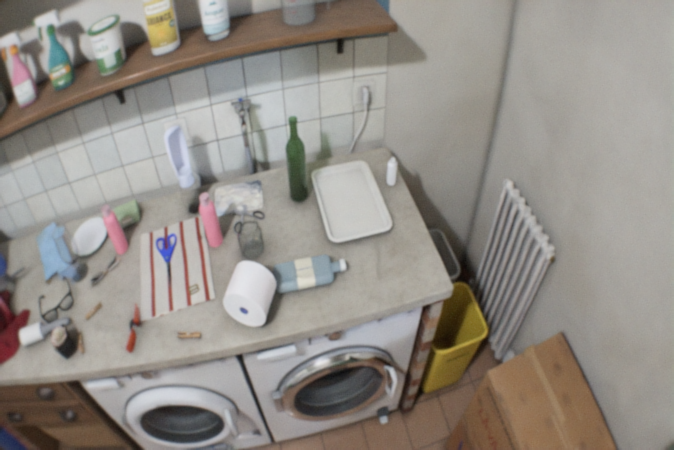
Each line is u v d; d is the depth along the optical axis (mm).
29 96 946
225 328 1102
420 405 1847
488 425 1225
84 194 1381
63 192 1341
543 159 1410
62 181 1312
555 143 1317
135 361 1026
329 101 1452
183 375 1212
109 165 1347
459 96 1580
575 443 999
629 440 979
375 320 1265
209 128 1388
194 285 1188
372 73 1423
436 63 1460
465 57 1469
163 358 1037
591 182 1152
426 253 1253
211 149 1442
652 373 893
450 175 1844
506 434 1104
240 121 1310
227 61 1258
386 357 1398
